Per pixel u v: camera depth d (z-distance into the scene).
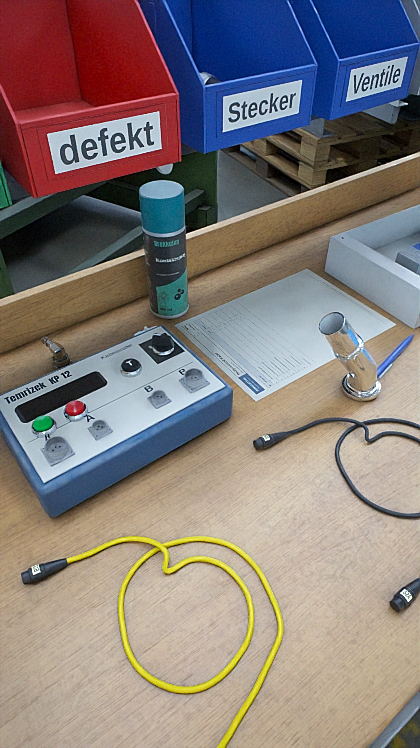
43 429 0.563
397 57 0.595
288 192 3.202
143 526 0.555
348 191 1.056
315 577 0.514
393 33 0.626
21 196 0.469
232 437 0.647
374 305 0.858
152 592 0.503
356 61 0.556
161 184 0.724
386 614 0.488
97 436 0.563
